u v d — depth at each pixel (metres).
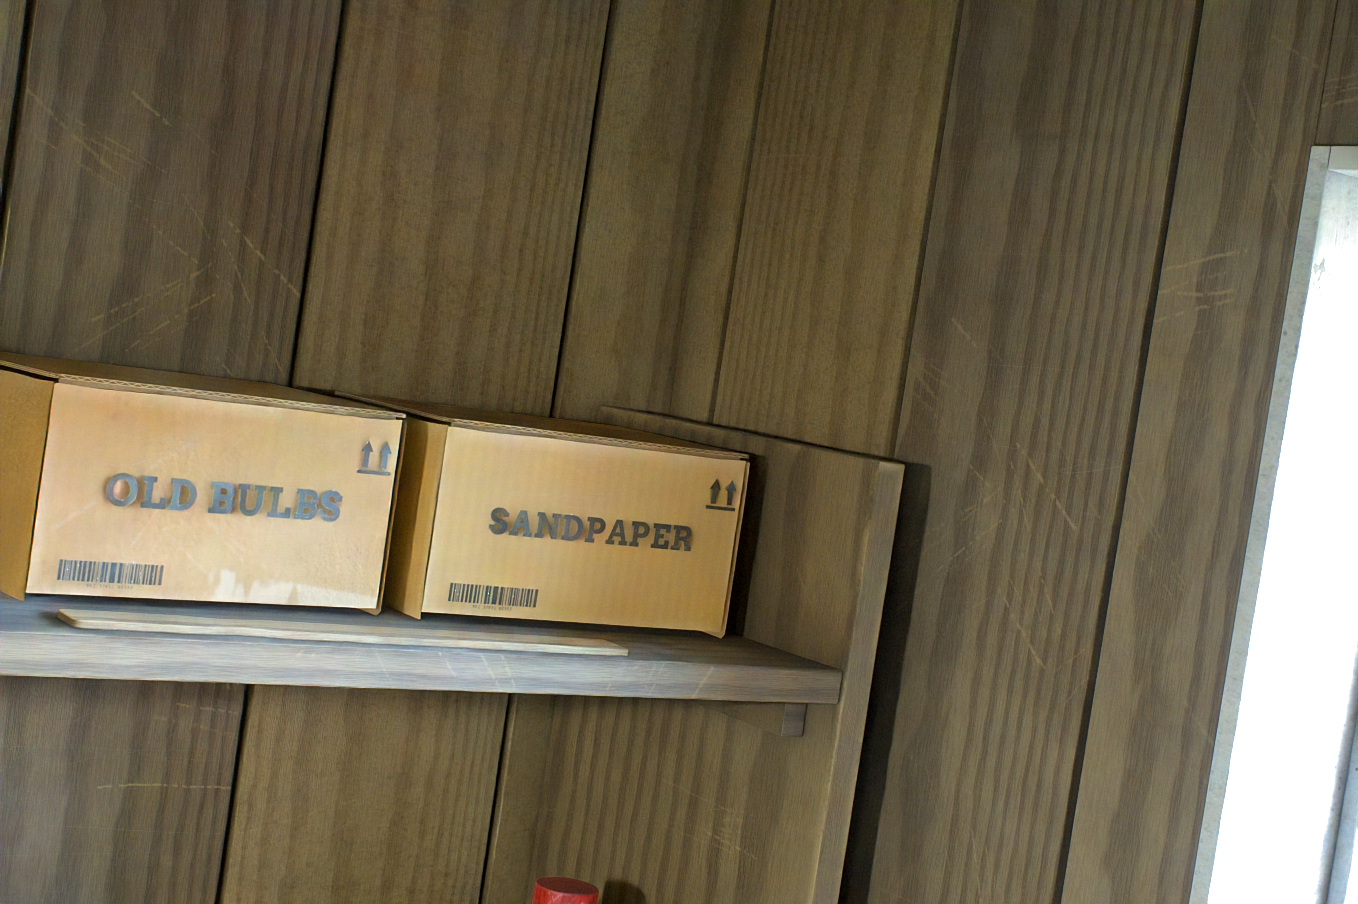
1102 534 1.149
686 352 1.483
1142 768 1.111
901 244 1.307
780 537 1.278
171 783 1.323
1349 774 1.113
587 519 1.215
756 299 1.423
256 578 1.109
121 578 1.064
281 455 1.109
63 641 0.961
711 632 1.285
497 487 1.185
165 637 0.991
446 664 1.072
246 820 1.354
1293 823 1.096
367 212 1.350
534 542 1.200
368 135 1.344
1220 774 1.068
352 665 1.043
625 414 1.428
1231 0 1.111
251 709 1.348
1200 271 1.111
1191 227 1.119
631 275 1.463
